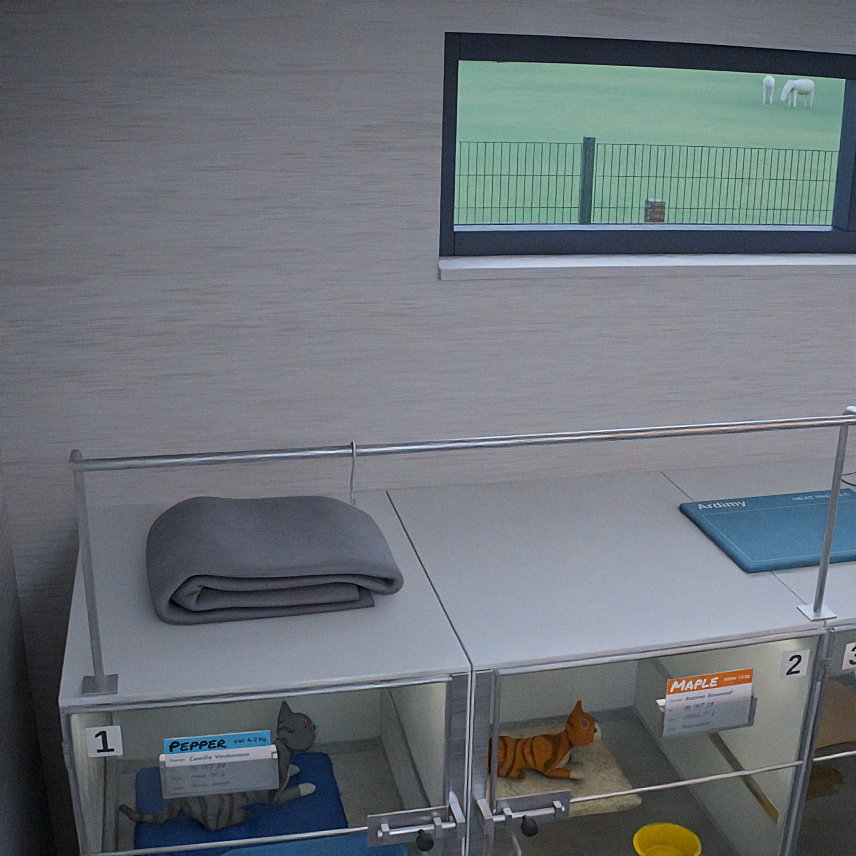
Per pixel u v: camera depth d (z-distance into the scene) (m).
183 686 1.590
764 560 2.011
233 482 2.240
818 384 2.509
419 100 2.104
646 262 2.327
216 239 2.089
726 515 2.203
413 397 2.280
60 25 1.904
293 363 2.198
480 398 2.317
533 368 2.326
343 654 1.697
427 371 2.271
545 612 1.845
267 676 1.628
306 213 2.117
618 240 2.400
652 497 2.324
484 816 1.719
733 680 1.771
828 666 1.832
